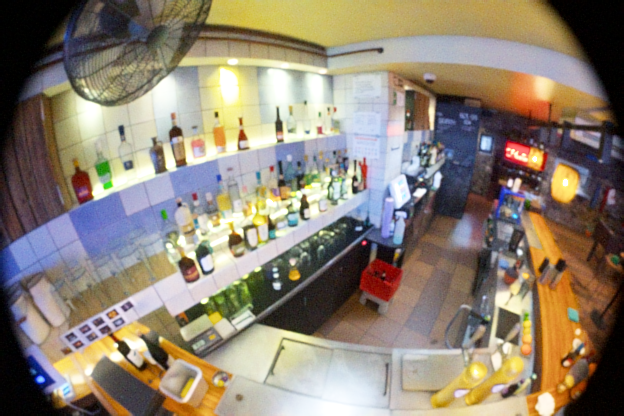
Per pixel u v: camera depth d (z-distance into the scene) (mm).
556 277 901
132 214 871
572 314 661
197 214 1005
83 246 677
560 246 2673
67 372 492
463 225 3794
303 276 1566
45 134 397
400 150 2085
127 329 916
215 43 885
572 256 2309
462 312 2027
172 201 1034
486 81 1147
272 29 1013
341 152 2070
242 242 1153
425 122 3063
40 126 361
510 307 1055
